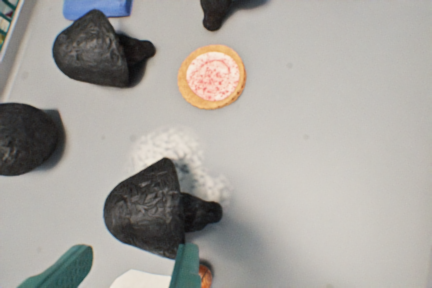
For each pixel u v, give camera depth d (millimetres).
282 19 292
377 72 256
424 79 244
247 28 301
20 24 381
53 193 327
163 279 268
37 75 372
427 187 228
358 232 235
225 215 268
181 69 299
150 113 313
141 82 324
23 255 321
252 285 249
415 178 231
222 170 278
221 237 265
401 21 260
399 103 246
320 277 236
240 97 288
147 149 305
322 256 239
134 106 320
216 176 278
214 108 283
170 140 299
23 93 373
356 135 250
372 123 249
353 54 265
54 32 380
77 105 343
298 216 250
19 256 322
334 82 265
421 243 222
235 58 284
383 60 257
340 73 265
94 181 315
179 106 305
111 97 332
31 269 315
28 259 318
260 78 286
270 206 258
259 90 284
